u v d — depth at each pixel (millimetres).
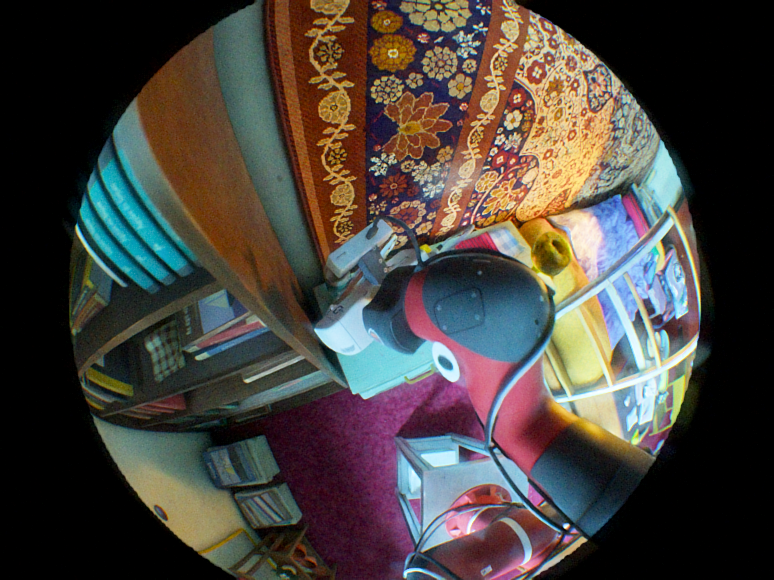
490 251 218
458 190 715
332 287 584
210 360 429
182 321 380
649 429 1146
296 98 310
